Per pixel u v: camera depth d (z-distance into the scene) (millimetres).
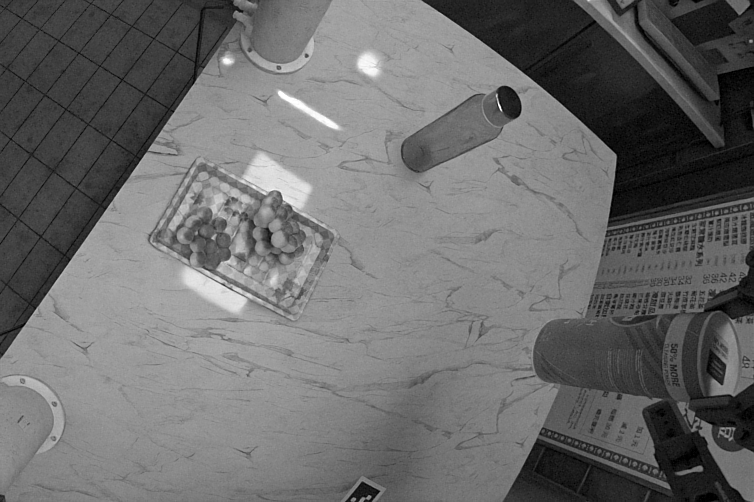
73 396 503
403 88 635
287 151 609
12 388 485
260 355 513
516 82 629
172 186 599
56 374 514
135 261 566
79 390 506
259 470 453
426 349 494
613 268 685
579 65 785
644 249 603
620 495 322
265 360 510
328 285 540
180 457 467
